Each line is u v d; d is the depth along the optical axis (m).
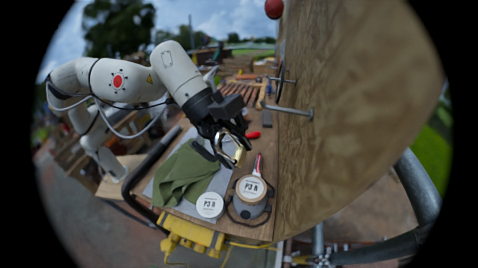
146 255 0.649
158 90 0.230
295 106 0.296
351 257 0.186
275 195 0.392
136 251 0.651
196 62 2.135
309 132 0.178
